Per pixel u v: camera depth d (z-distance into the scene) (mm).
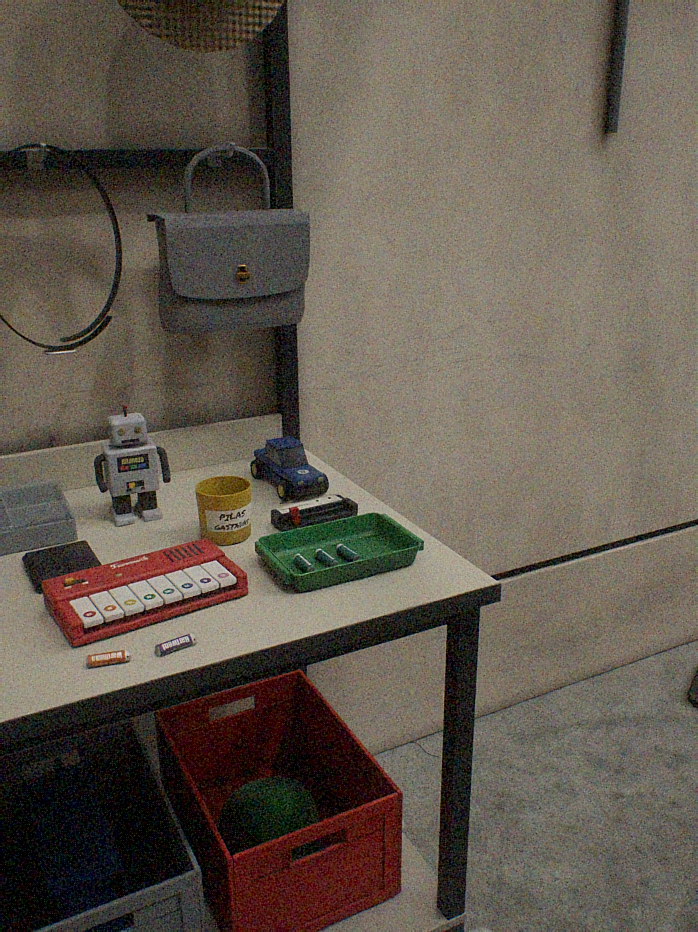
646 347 2141
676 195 2033
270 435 1683
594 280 1996
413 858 1528
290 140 1516
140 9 1249
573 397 2078
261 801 1493
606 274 2007
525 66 1738
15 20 1305
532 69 1748
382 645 2037
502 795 2002
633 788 2019
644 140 1938
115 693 959
